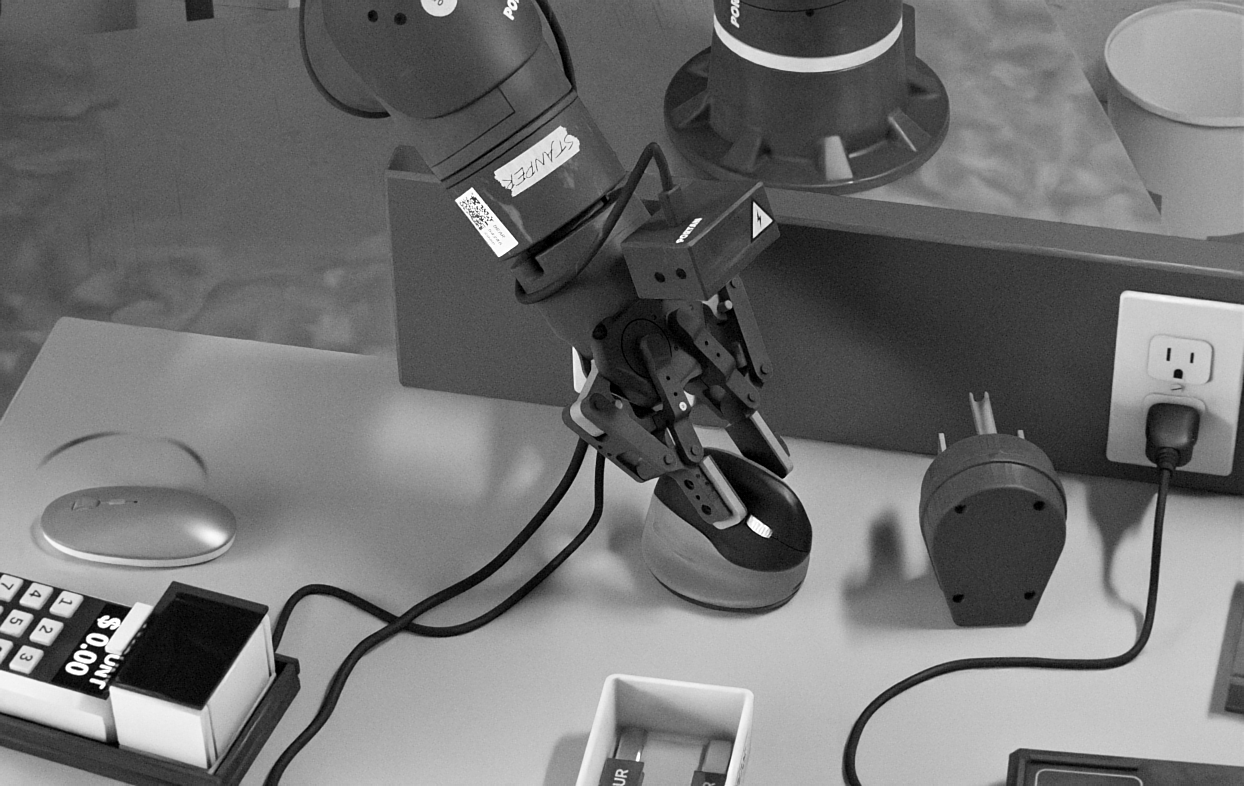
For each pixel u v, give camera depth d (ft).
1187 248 5.693
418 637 5.692
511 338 6.085
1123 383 5.808
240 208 7.716
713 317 5.723
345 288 7.467
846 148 7.758
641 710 5.449
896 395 5.964
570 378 6.111
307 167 7.840
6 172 7.855
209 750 5.339
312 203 7.725
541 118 5.453
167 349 6.331
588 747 5.292
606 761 5.385
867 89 7.703
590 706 5.553
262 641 5.460
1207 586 5.748
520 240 5.492
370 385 6.233
